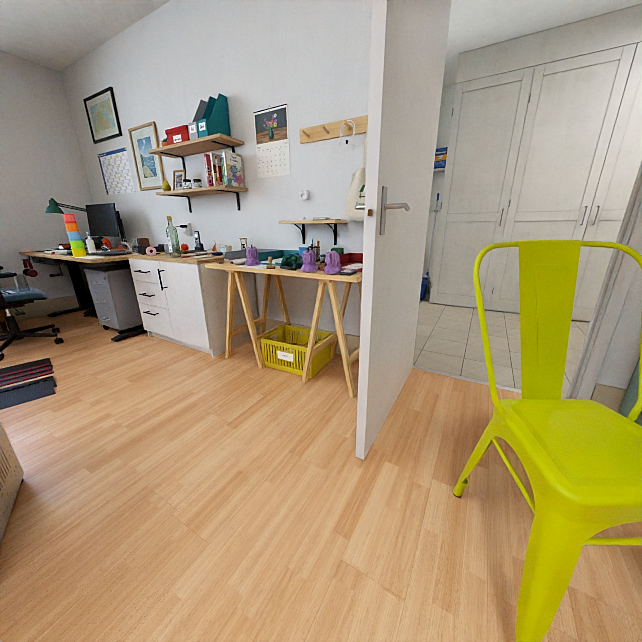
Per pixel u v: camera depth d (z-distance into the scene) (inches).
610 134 93.79
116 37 95.86
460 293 130.94
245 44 73.40
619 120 91.96
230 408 60.70
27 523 37.54
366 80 61.74
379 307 41.25
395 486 42.35
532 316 32.86
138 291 93.55
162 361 81.97
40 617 28.50
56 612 28.85
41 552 34.18
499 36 97.98
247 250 67.86
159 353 87.12
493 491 41.43
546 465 23.98
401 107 36.34
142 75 94.78
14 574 32.04
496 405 29.59
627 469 23.66
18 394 64.52
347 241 74.61
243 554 33.79
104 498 40.89
